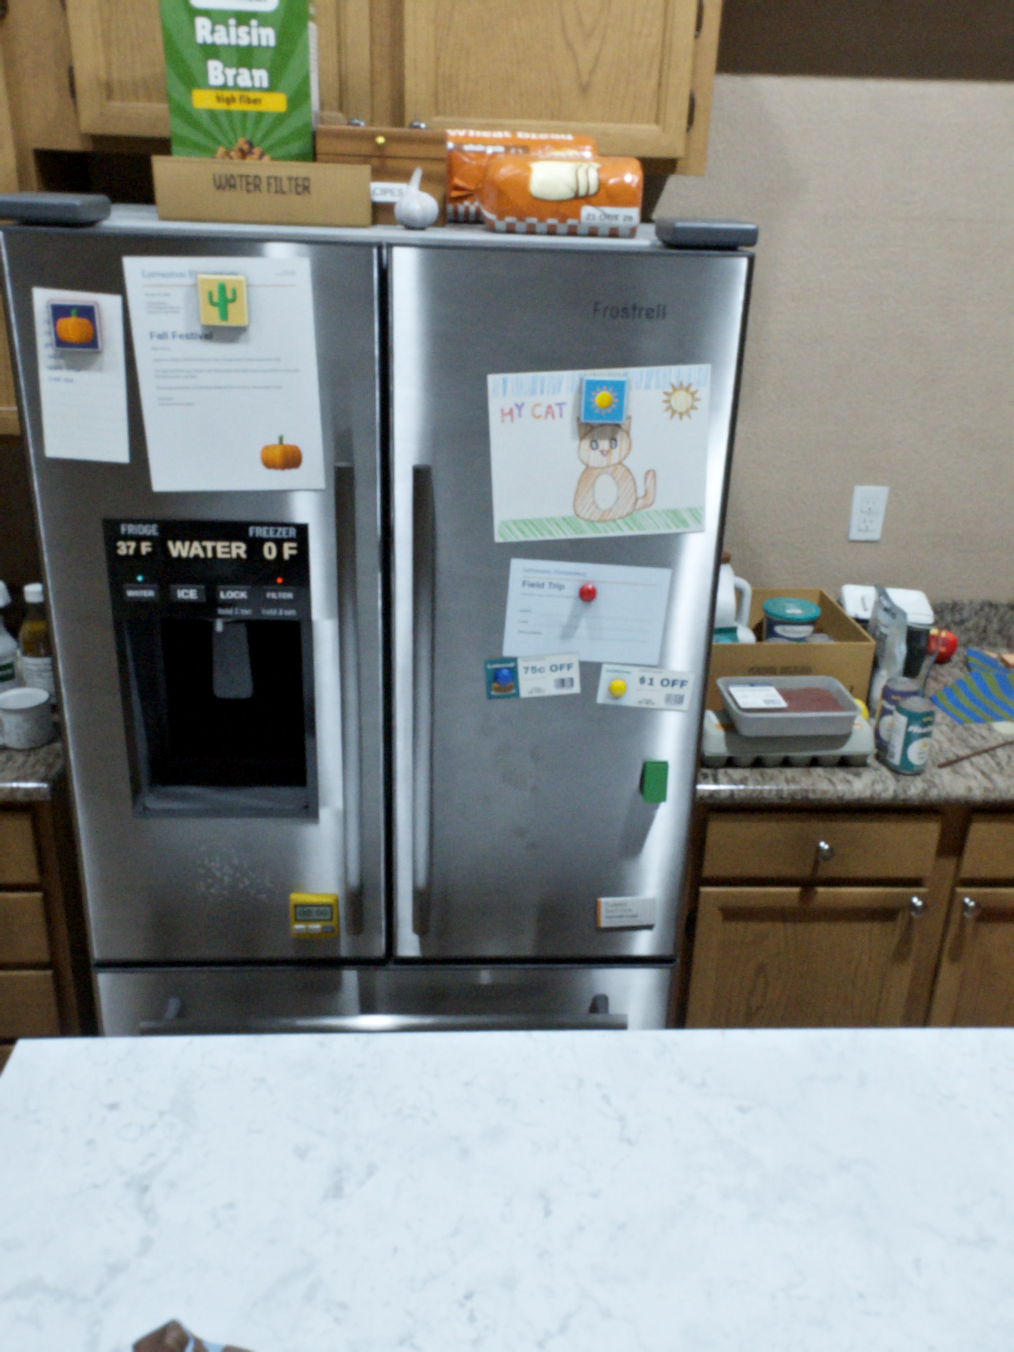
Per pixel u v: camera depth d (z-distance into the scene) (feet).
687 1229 4.264
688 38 5.848
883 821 6.512
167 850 5.601
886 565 8.137
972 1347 3.893
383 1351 3.799
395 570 5.113
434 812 5.596
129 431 4.821
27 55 5.797
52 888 6.484
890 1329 3.938
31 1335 3.821
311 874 5.695
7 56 5.795
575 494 5.019
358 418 4.847
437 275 4.645
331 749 5.437
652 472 4.998
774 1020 7.057
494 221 5.016
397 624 5.211
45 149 6.163
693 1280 4.074
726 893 6.646
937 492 7.950
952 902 6.780
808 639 7.265
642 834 5.704
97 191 6.960
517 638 5.265
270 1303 3.942
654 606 5.240
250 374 4.754
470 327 4.728
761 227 7.227
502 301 4.696
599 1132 4.668
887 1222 4.329
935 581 8.202
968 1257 4.208
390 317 4.702
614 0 5.795
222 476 4.910
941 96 6.999
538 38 5.841
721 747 6.433
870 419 7.730
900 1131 4.736
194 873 5.658
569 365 4.807
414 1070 4.947
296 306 4.661
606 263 4.660
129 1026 5.989
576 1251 4.162
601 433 4.921
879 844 6.570
